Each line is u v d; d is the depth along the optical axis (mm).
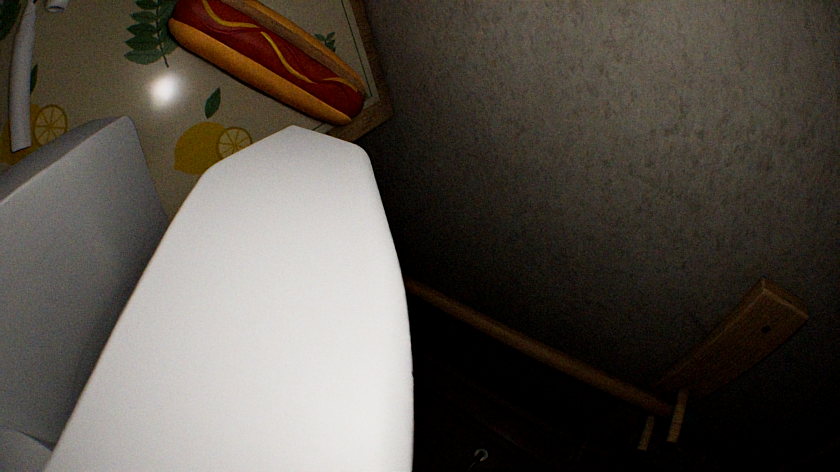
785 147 58
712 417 176
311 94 176
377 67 232
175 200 155
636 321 215
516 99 179
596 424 368
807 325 61
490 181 249
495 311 397
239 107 166
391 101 266
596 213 189
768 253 89
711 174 107
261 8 123
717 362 139
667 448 227
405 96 249
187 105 140
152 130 129
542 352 292
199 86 141
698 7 62
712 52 71
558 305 288
